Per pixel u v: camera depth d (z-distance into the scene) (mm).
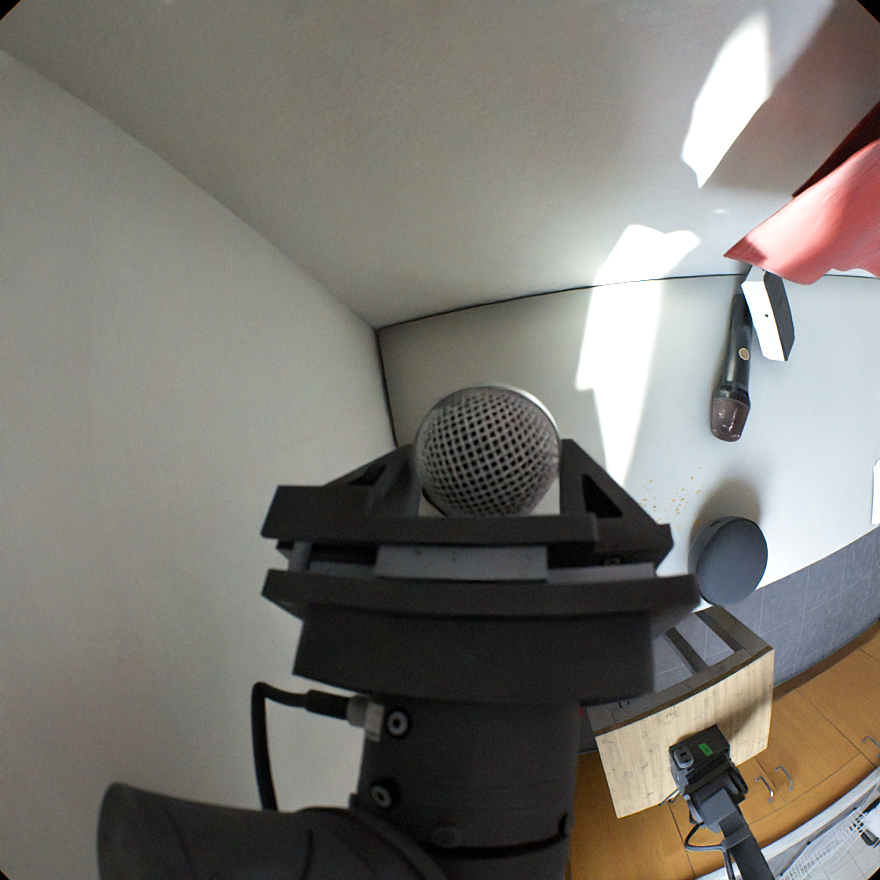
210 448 145
